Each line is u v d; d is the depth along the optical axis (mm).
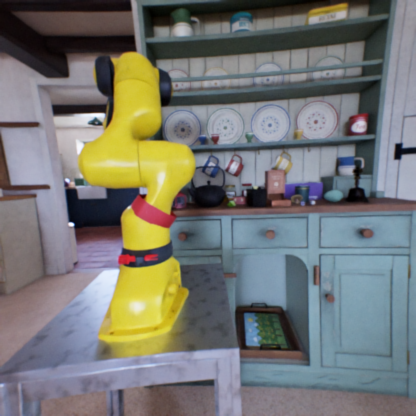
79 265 2880
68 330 482
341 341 1112
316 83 1226
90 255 3238
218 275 694
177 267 589
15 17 1838
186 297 576
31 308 1982
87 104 3812
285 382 1155
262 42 1275
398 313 1078
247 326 1377
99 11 1667
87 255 3245
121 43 2069
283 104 1406
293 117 1413
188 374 411
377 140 1244
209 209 1045
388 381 1128
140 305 459
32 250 2488
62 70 2278
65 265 2643
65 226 2647
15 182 2538
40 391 399
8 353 1499
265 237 1061
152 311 463
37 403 433
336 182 1286
